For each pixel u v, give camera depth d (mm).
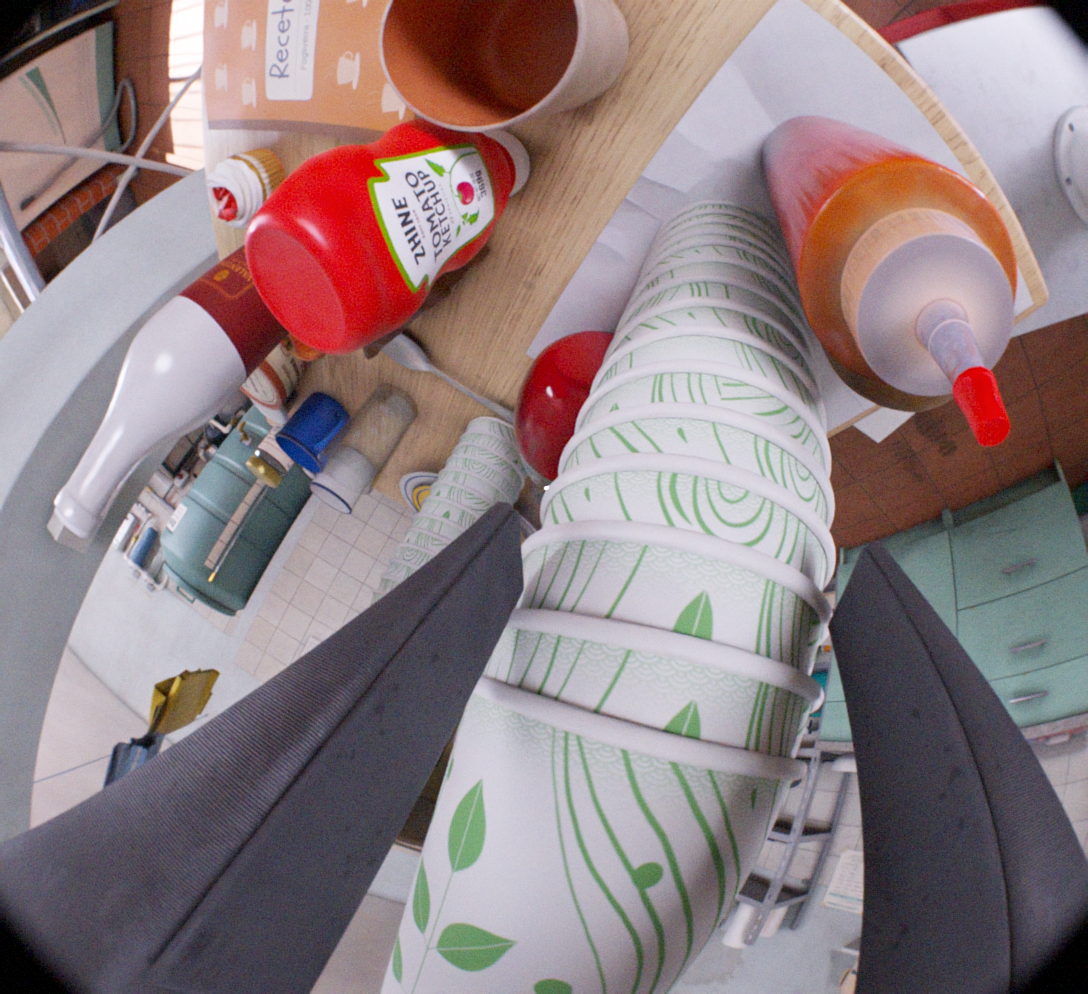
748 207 154
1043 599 504
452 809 55
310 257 92
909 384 62
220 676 1470
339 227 91
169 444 437
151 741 625
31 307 182
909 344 55
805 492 75
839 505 1281
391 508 2184
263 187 195
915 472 989
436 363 351
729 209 155
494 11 99
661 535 64
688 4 78
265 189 197
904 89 63
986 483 837
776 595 60
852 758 913
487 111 126
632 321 118
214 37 86
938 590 916
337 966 611
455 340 319
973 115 83
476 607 57
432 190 122
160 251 297
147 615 1739
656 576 63
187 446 2229
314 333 123
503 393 355
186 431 183
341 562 1966
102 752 856
